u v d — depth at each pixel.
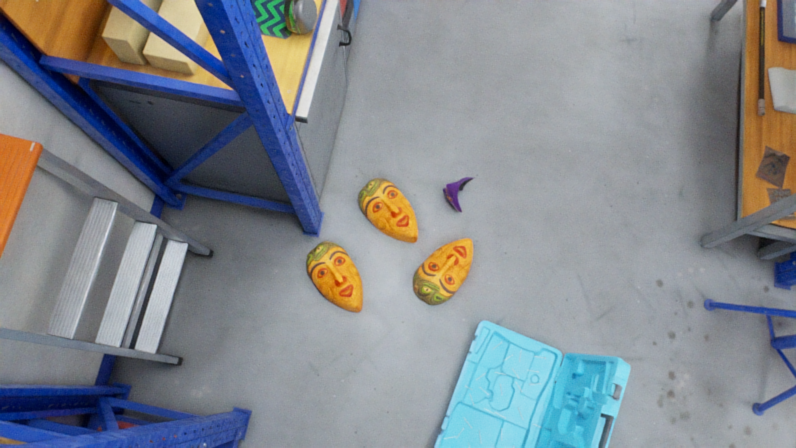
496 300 2.264
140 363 2.147
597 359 1.954
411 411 2.139
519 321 2.245
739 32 2.646
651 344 2.241
